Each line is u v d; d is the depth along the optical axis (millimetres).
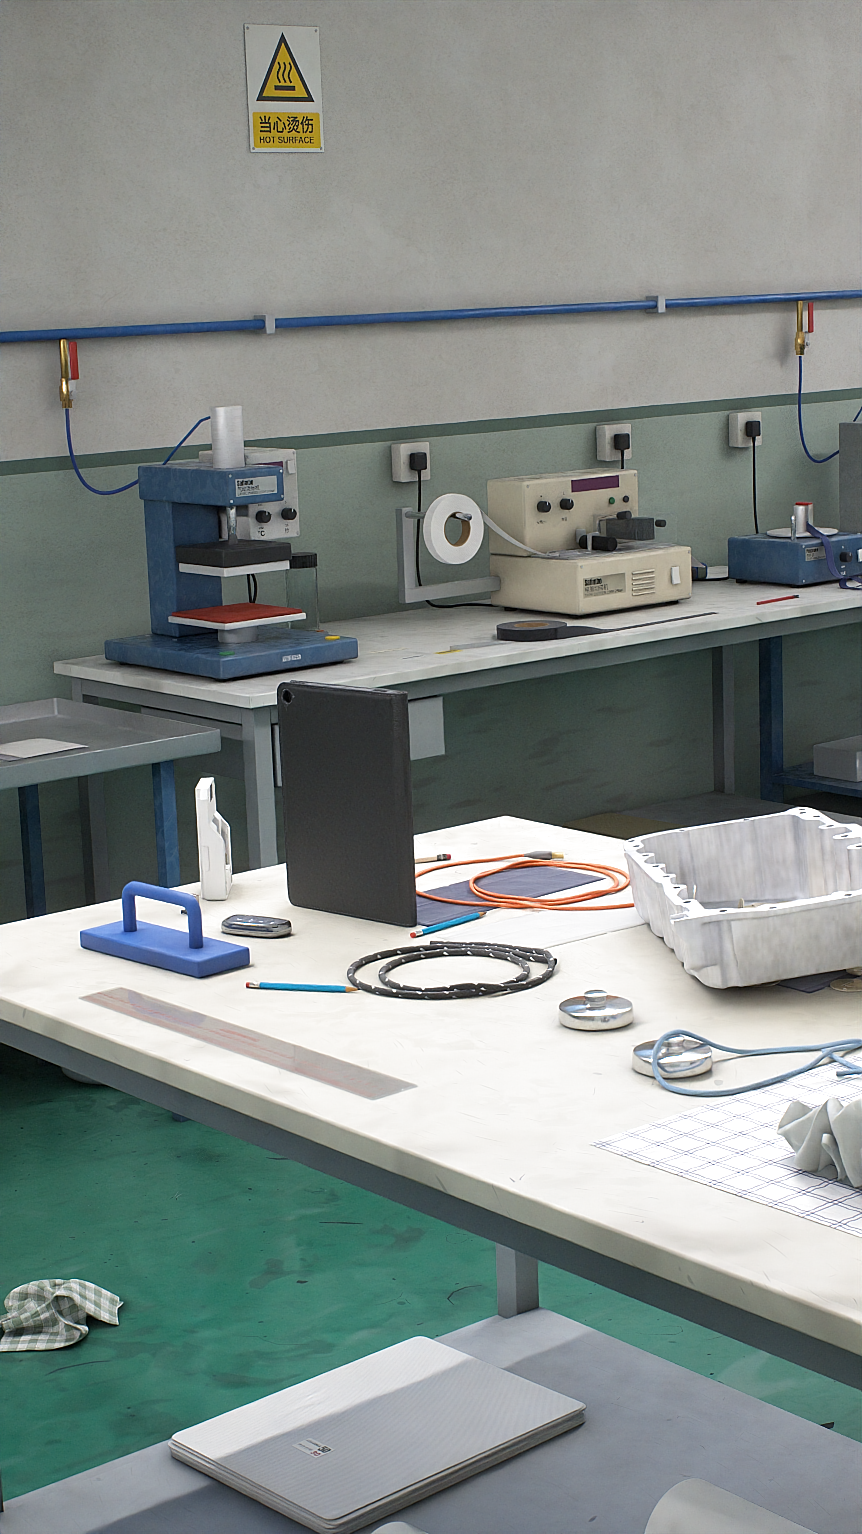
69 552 5298
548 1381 3103
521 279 6000
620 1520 2752
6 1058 5165
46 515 5251
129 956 2630
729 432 6512
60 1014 2446
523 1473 2868
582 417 6181
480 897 2831
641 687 6429
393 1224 4179
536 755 6226
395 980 2520
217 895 2873
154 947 2607
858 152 6695
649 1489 2819
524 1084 2182
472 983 2451
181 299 5396
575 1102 2130
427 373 5853
